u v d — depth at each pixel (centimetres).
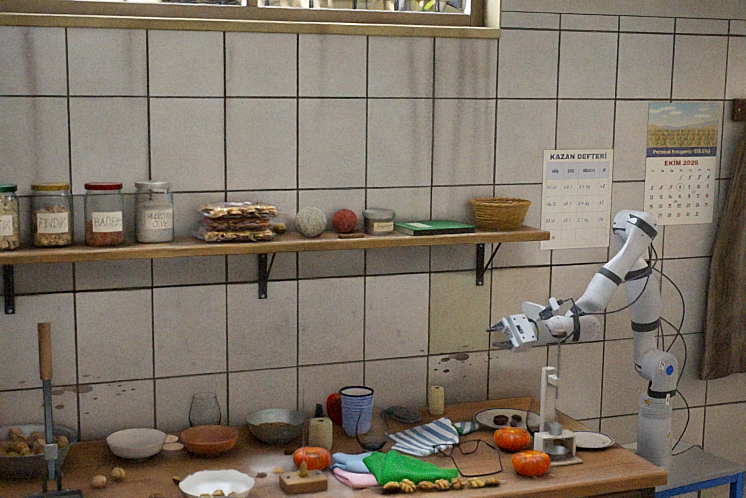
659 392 303.1
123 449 263.9
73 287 278.4
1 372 274.6
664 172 334.7
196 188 284.8
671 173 335.7
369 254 304.8
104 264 279.5
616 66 324.1
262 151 289.5
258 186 290.6
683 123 334.4
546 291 326.7
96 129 273.7
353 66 294.7
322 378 305.5
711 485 303.3
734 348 346.9
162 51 276.4
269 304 296.7
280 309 298.0
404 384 314.9
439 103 305.2
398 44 298.3
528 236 298.8
